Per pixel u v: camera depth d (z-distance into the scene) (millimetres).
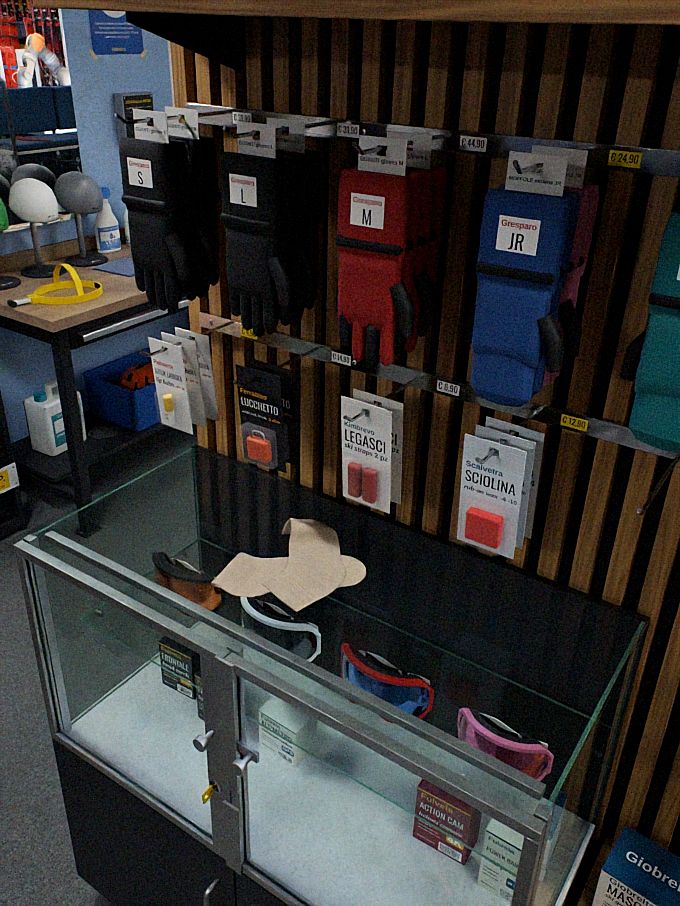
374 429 1199
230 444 1673
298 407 1538
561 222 908
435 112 1137
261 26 1247
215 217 1342
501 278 970
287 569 1305
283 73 1253
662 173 991
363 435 1218
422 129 1145
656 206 1020
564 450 1224
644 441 951
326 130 1234
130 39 3323
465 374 1298
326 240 1353
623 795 1448
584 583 1296
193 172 1274
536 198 913
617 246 1065
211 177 1304
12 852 1952
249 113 1303
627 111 998
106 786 1543
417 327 1159
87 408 3694
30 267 3145
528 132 1096
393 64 1169
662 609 1259
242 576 1287
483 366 1032
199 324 1574
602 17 742
